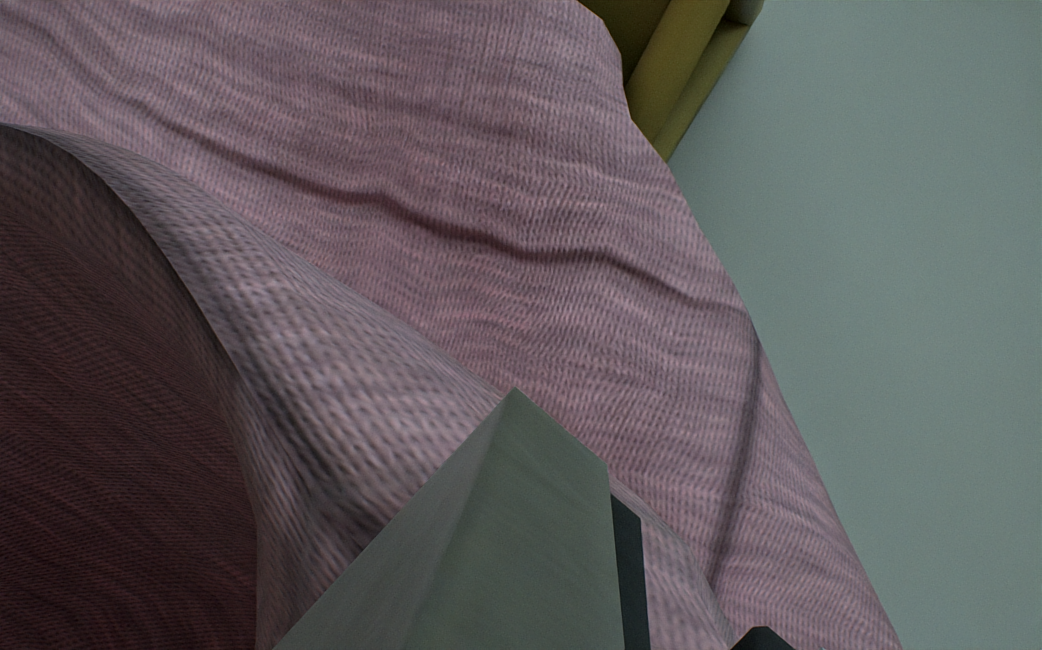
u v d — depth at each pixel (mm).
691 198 234
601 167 188
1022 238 257
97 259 96
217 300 80
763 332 234
